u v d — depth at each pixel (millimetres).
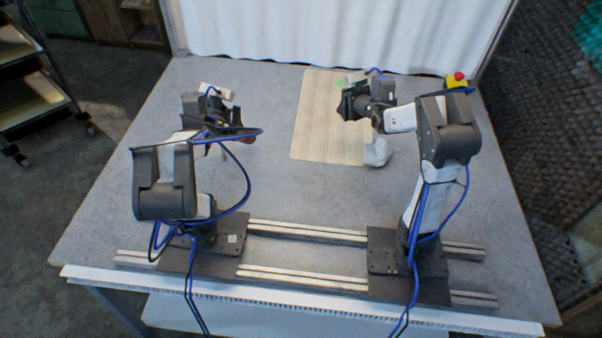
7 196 2110
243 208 1037
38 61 2036
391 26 1365
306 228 966
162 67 3014
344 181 1117
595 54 1744
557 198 1886
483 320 855
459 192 1104
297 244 967
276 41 1472
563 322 1220
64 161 2301
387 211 1048
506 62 2643
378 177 1132
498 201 1087
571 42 1954
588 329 1238
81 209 1016
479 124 1316
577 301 1688
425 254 835
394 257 901
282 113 1317
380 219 1029
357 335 1450
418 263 837
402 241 812
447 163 663
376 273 878
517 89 2426
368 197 1079
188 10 1406
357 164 1161
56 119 2291
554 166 1923
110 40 3102
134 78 2901
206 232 863
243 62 1525
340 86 1432
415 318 853
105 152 2364
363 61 1501
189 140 575
